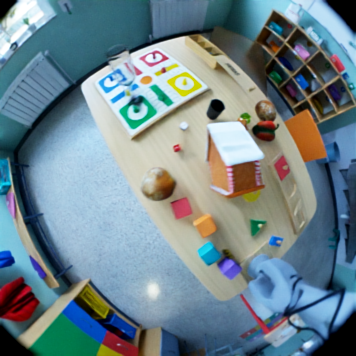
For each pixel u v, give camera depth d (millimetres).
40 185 1063
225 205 392
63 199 1061
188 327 933
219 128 300
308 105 1027
